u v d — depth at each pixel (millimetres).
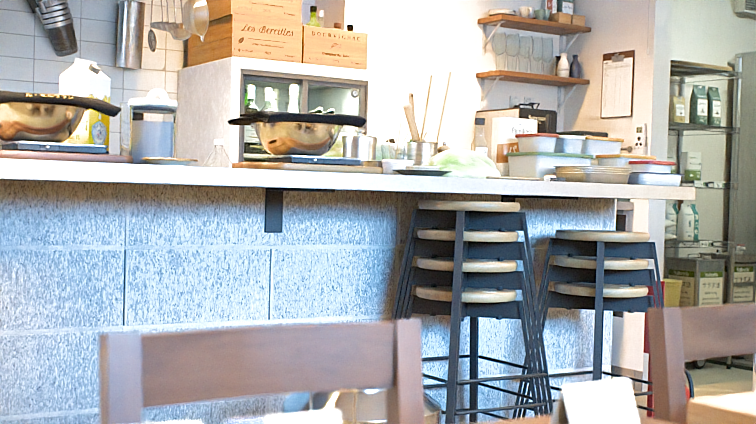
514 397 3240
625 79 5327
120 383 1026
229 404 2731
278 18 4457
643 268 3024
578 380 3379
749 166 6398
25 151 2189
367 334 1192
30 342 2456
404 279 2877
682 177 5862
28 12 4512
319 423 851
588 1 5580
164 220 2621
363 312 2939
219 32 4460
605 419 1025
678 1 6323
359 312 2932
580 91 5623
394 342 1206
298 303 2829
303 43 4525
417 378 1211
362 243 2931
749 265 6222
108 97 2616
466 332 3133
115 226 2555
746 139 6420
